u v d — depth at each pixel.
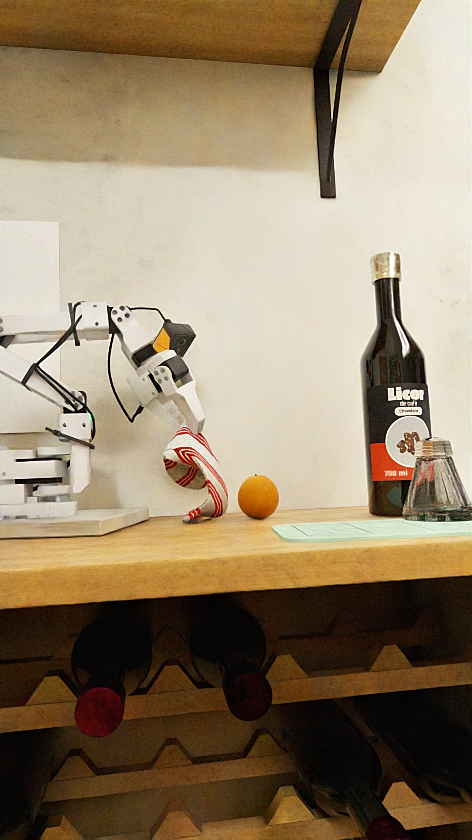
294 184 0.851
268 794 0.744
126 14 0.758
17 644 0.717
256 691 0.418
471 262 0.882
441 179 0.889
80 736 0.717
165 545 0.437
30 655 0.718
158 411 0.675
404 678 0.563
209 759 0.658
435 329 0.862
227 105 0.848
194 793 0.731
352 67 0.875
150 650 0.523
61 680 0.515
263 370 0.815
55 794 0.623
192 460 0.635
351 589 0.788
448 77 0.910
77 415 0.619
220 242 0.825
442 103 0.903
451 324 0.866
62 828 0.504
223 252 0.824
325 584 0.378
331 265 0.847
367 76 0.888
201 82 0.845
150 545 0.441
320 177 0.852
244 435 0.801
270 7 0.756
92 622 0.523
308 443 0.814
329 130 0.862
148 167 0.820
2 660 0.642
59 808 0.705
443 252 0.877
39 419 0.758
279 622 0.769
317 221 0.851
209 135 0.839
